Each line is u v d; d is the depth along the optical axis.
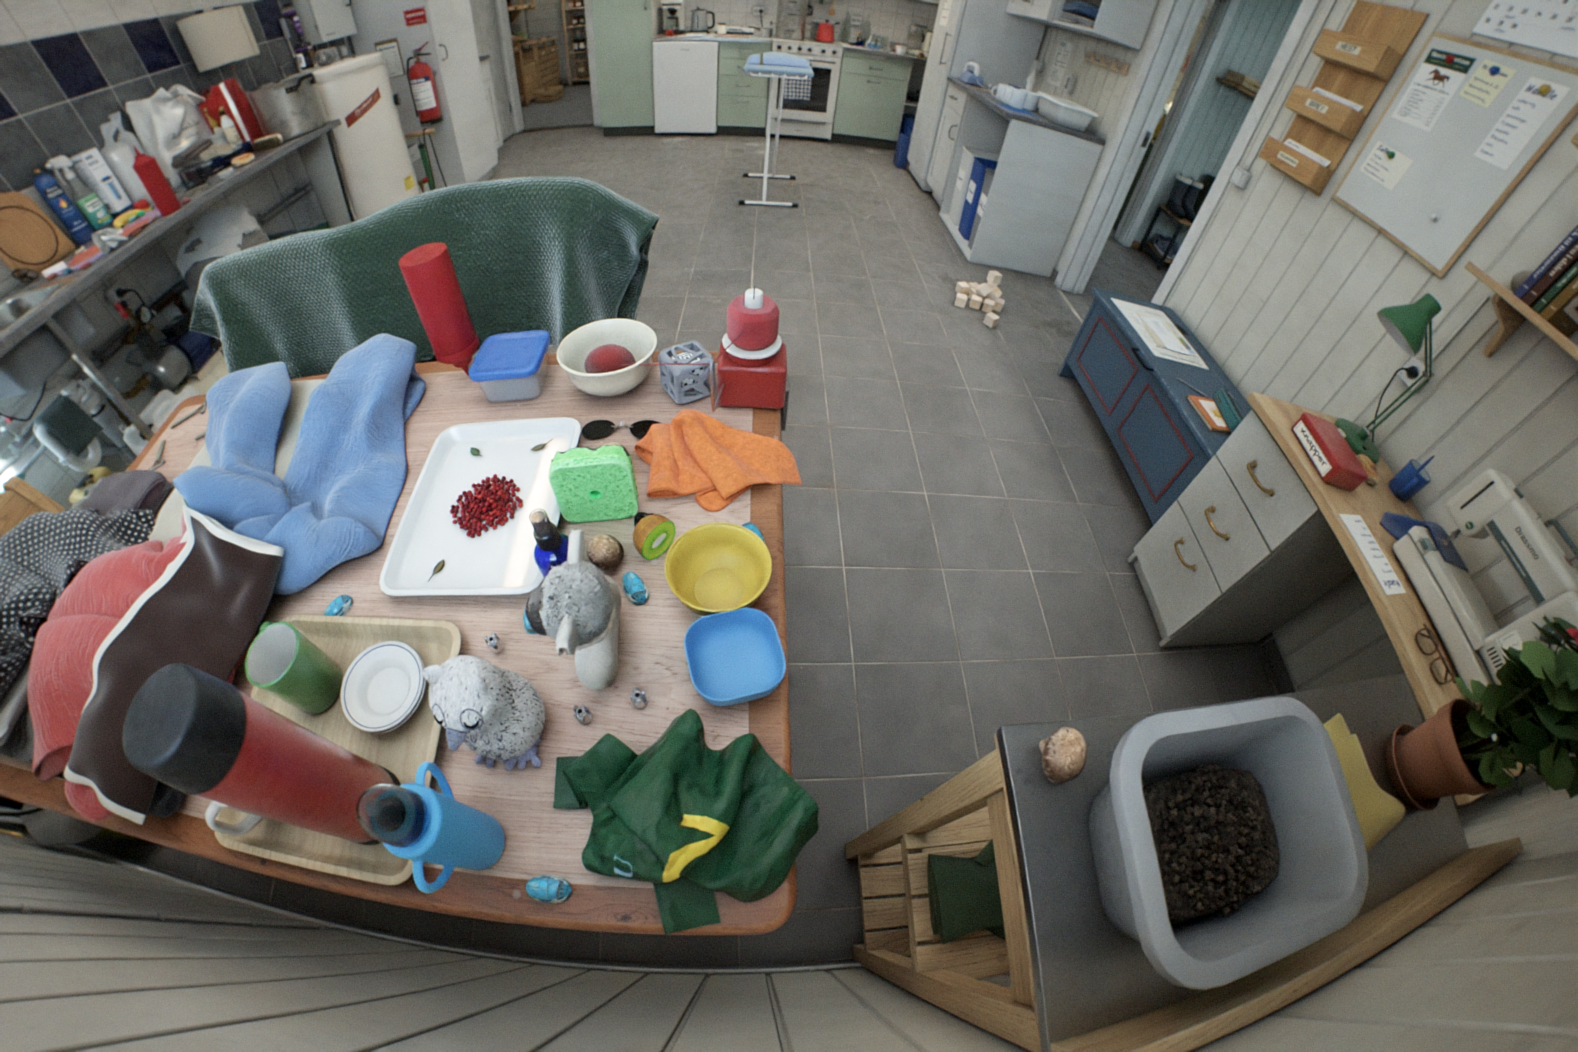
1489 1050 0.112
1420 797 0.410
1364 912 0.354
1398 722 0.483
